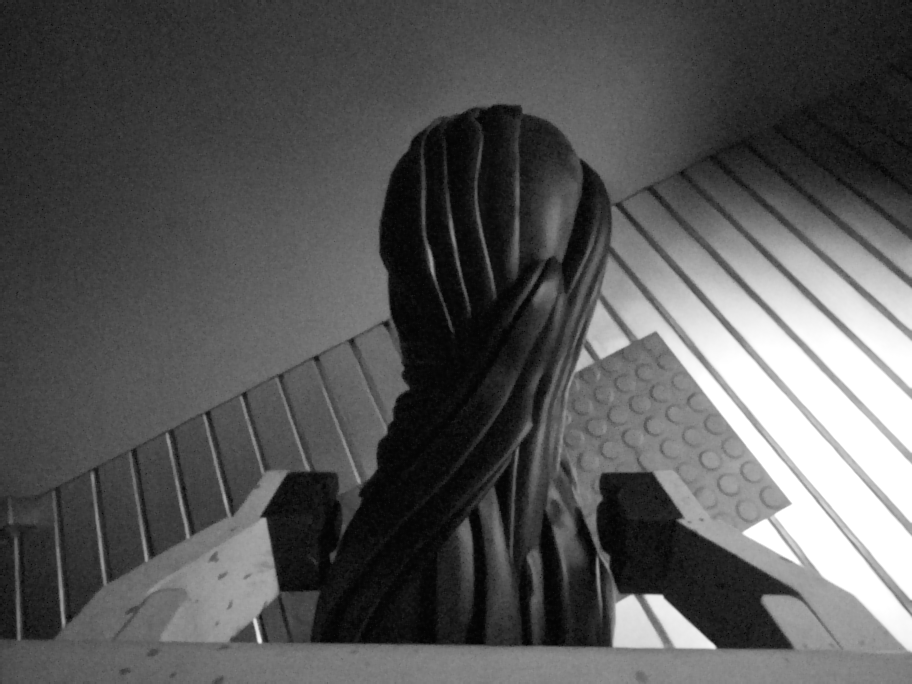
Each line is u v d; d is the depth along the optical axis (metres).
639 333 0.563
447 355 0.104
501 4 0.340
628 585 0.086
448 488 0.084
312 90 0.329
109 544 0.548
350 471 0.544
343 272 0.503
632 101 0.490
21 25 0.236
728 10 0.447
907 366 0.504
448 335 0.103
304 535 0.084
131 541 0.546
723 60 0.503
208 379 0.549
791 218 0.599
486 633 0.075
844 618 0.060
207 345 0.499
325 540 0.092
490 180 0.103
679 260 0.597
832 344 0.526
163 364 0.492
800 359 0.524
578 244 0.107
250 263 0.433
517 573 0.081
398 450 0.099
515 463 0.087
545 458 0.089
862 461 0.473
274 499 0.087
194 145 0.323
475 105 0.403
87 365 0.444
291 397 0.594
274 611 0.493
